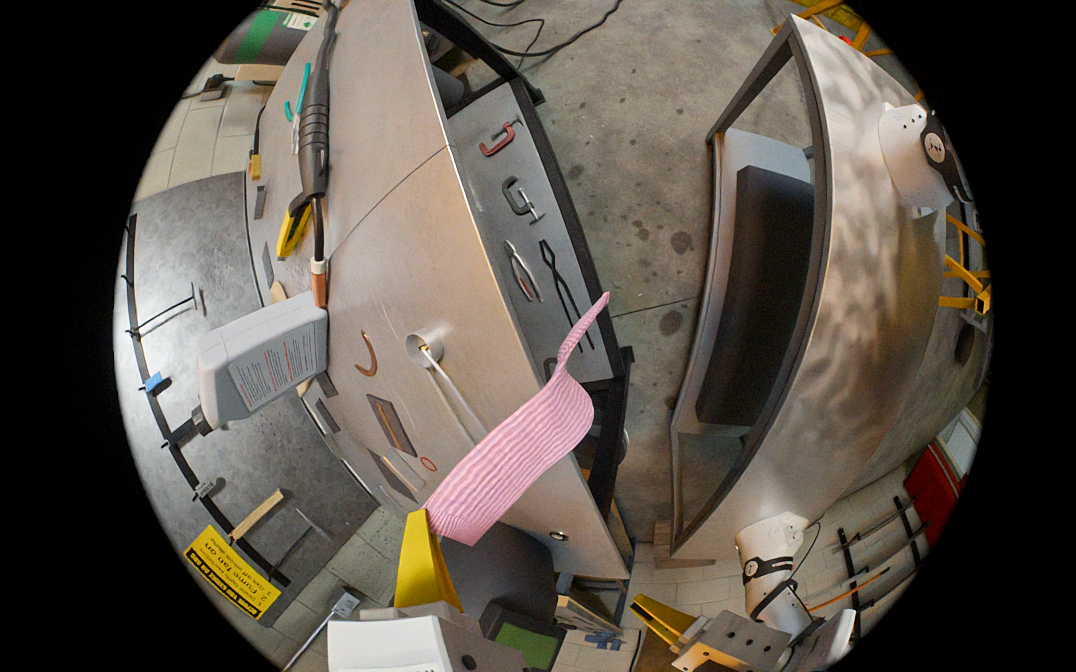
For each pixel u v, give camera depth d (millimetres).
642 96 674
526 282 861
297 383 266
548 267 818
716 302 755
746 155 545
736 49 427
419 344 220
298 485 427
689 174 748
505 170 736
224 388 125
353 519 543
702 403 822
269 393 210
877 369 185
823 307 209
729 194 617
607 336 846
